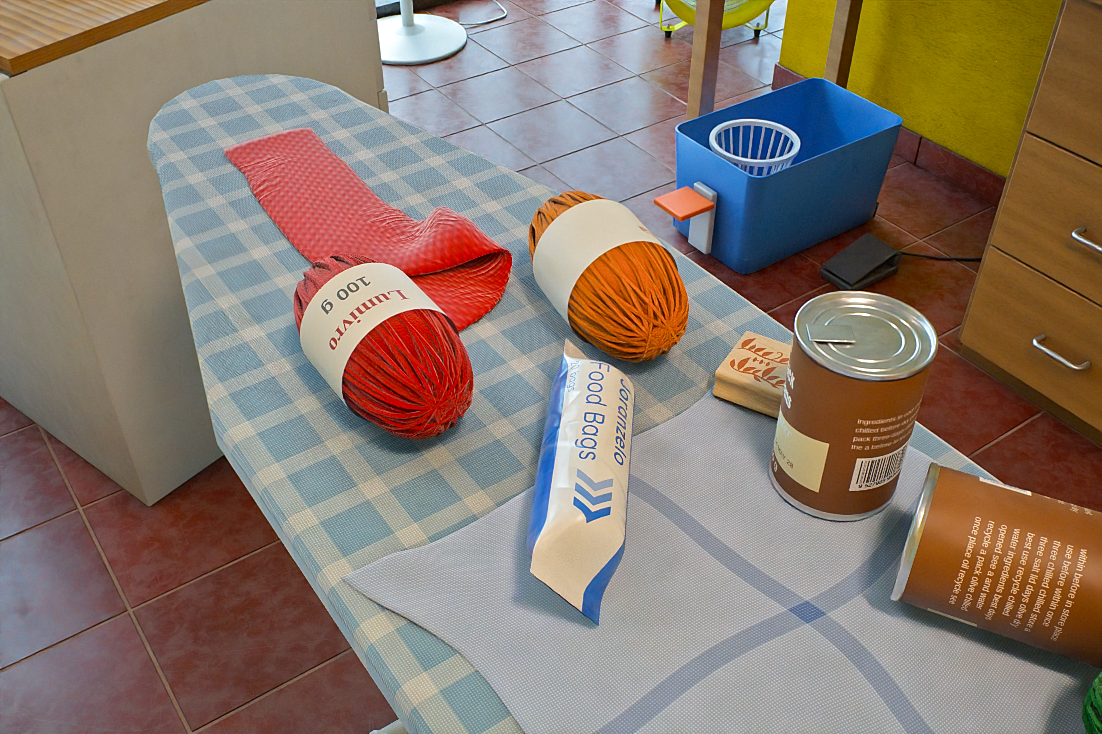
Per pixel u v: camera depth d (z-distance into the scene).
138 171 1.536
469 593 0.583
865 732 0.520
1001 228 1.882
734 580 0.590
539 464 0.609
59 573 1.714
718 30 2.340
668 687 0.539
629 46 3.224
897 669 0.546
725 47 3.220
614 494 0.575
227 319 0.769
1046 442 1.938
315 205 0.876
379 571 0.593
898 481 0.647
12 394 1.973
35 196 1.438
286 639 1.618
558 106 2.930
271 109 1.013
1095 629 0.508
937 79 2.550
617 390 0.636
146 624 1.639
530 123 2.856
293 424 0.686
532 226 0.770
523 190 0.902
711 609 0.576
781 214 2.264
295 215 0.865
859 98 2.422
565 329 0.760
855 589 0.585
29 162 1.400
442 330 0.649
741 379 0.680
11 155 1.418
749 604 0.578
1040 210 1.804
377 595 0.582
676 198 2.268
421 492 0.641
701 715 0.527
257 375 0.722
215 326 0.763
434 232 0.814
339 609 0.582
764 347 0.705
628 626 0.567
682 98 2.965
